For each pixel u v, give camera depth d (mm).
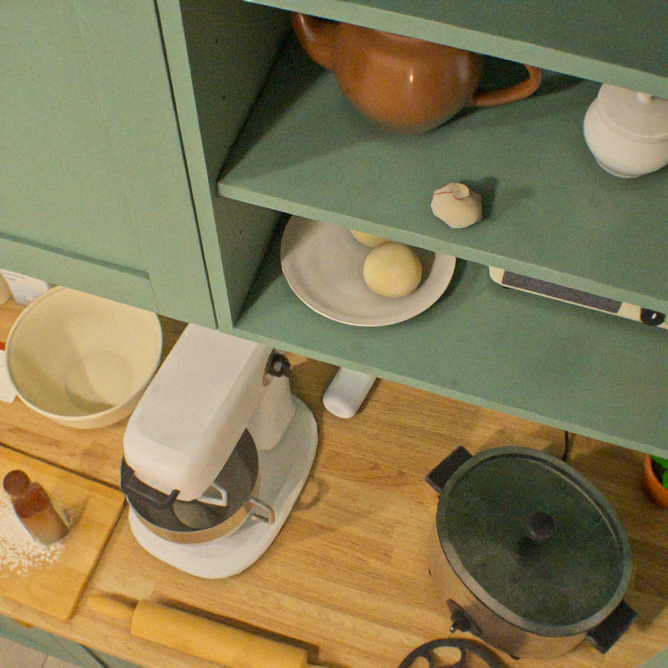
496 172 856
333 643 1414
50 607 1416
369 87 807
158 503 1217
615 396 1004
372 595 1452
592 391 1006
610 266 805
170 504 1218
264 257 1091
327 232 1102
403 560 1480
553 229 824
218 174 851
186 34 688
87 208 944
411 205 836
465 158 864
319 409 1613
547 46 609
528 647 1316
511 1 631
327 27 854
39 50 760
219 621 1429
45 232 1011
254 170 855
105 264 1021
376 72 795
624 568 1285
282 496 1497
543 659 1402
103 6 683
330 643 1414
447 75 795
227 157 862
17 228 1023
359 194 842
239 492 1466
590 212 834
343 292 1060
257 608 1440
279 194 841
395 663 1399
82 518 1489
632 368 1021
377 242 1071
